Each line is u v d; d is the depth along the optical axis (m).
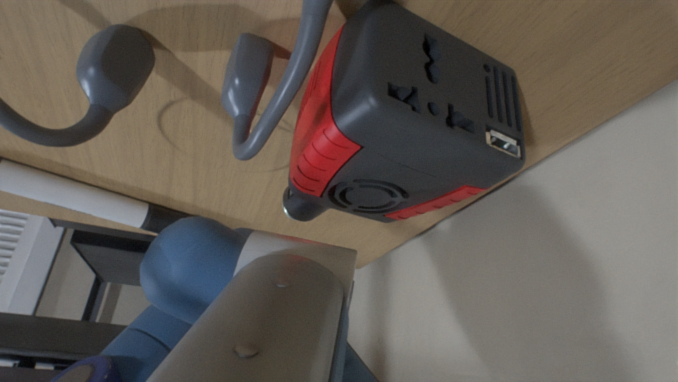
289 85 0.103
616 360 0.170
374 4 0.122
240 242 0.089
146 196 0.276
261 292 0.050
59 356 0.433
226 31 0.143
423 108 0.116
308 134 0.134
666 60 0.142
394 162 0.131
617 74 0.149
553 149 0.195
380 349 0.370
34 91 0.181
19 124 0.113
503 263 0.245
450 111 0.124
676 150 0.165
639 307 0.166
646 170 0.175
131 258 1.042
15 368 0.448
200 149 0.216
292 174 0.152
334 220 0.292
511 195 0.251
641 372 0.160
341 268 0.066
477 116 0.127
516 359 0.220
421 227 0.293
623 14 0.126
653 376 0.155
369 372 0.092
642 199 0.174
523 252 0.232
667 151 0.168
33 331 0.415
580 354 0.186
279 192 0.257
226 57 0.155
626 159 0.185
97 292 1.485
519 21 0.131
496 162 0.128
